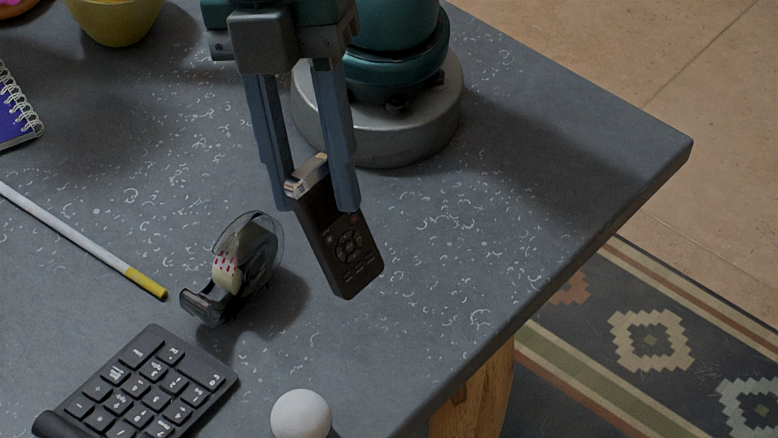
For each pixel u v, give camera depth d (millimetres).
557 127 1246
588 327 2089
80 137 1195
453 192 1182
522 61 1304
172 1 1327
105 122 1209
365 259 905
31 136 1181
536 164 1212
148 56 1271
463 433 1492
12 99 1201
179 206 1149
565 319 2096
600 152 1228
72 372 1029
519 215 1169
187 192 1160
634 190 1199
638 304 2126
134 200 1150
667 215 2266
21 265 1094
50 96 1226
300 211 864
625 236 2228
